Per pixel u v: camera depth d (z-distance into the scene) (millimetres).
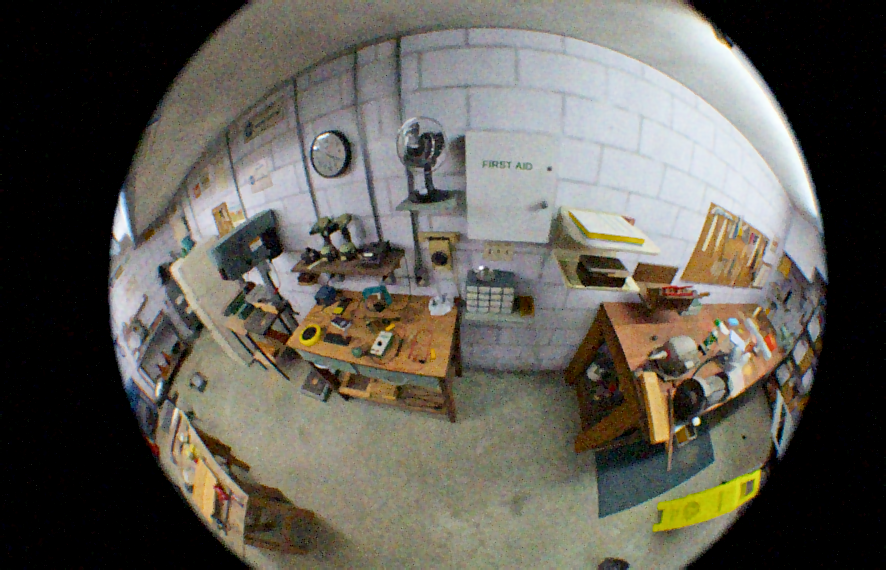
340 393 1506
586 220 759
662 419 583
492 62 588
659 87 464
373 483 1063
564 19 314
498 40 513
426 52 566
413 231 1056
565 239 985
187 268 857
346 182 971
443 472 1190
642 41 251
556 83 611
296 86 592
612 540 525
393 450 1303
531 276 1235
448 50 560
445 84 668
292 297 1614
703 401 461
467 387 1770
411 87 677
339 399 1602
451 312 1279
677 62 241
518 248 1134
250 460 847
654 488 757
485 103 714
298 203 1049
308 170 920
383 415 1534
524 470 1179
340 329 1161
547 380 1783
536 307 1380
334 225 962
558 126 735
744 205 610
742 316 962
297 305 1676
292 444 1154
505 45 527
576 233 777
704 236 848
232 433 964
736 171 515
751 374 528
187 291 876
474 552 669
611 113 640
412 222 1032
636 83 502
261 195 1003
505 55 560
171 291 1170
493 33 491
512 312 1242
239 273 852
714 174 616
